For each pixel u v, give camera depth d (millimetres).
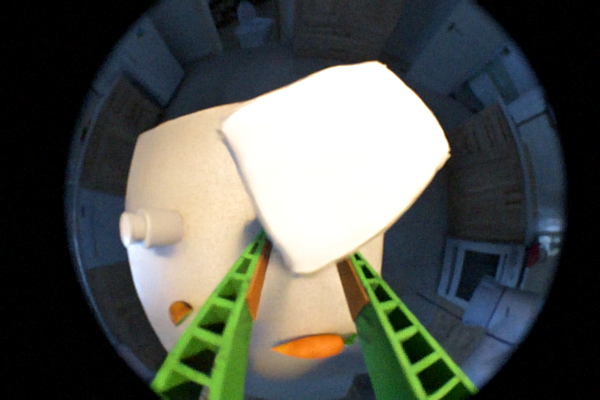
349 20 587
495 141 428
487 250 494
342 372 155
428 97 1221
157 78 513
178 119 183
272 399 113
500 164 419
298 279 178
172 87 802
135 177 157
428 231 1006
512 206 325
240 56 1049
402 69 1244
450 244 903
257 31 822
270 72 1040
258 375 136
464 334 366
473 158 677
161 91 665
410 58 1121
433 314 883
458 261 762
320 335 160
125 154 461
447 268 874
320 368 155
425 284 954
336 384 146
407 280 944
